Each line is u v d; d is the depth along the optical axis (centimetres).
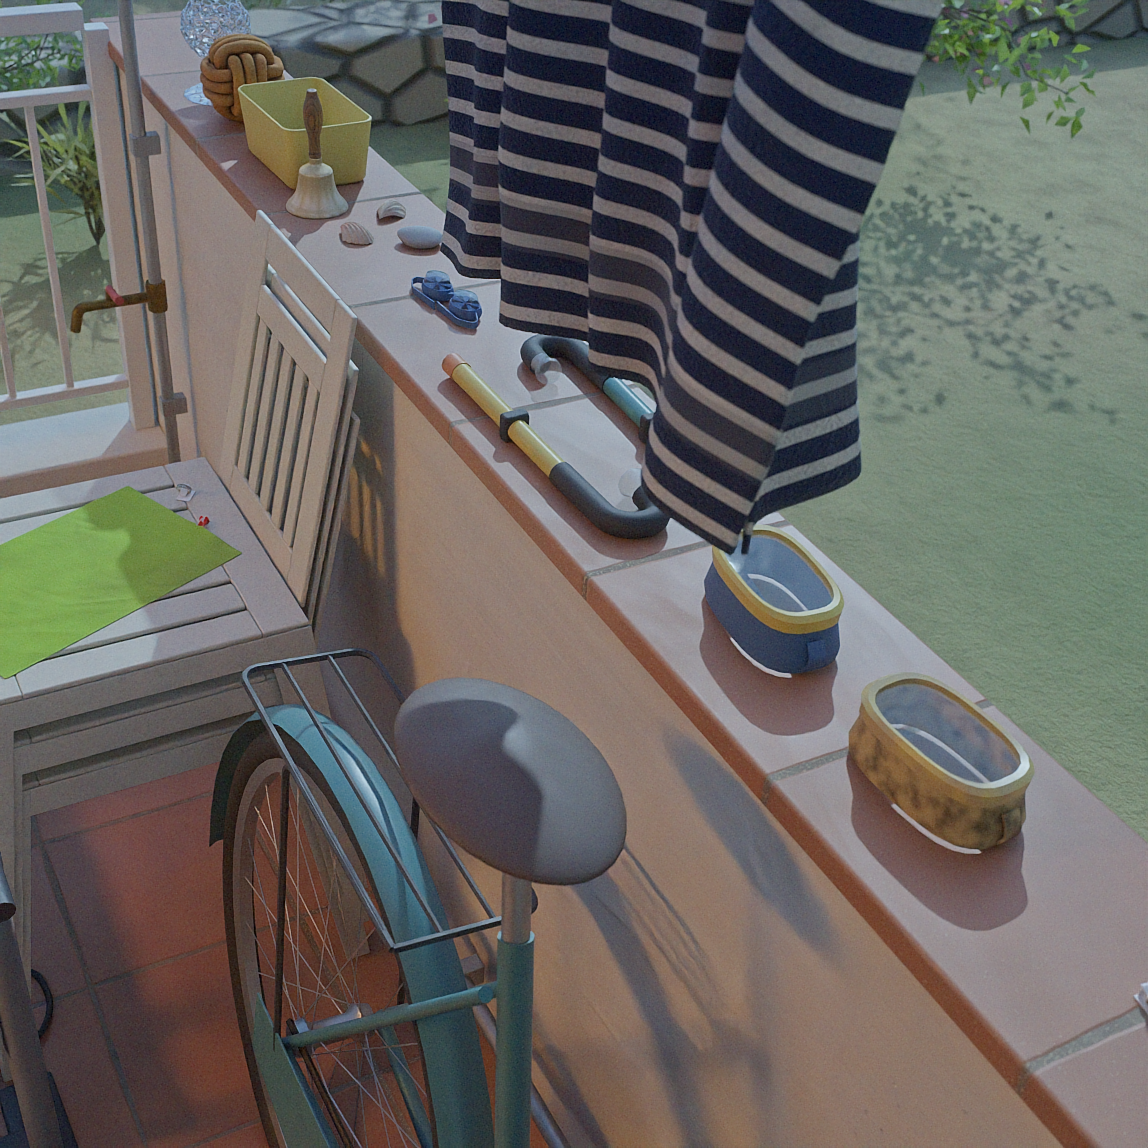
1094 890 113.6
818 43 83.4
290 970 216.7
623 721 146.2
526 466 157.5
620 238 112.0
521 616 162.5
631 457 160.1
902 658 135.0
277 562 197.6
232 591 192.2
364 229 200.0
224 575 194.9
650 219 109.8
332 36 475.1
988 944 108.8
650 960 153.7
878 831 117.3
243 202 212.6
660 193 108.2
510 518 159.0
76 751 181.7
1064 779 123.3
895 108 84.4
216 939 220.4
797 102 85.4
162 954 217.7
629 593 140.6
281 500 195.5
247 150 224.3
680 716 135.4
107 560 195.9
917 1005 112.7
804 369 102.0
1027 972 106.9
